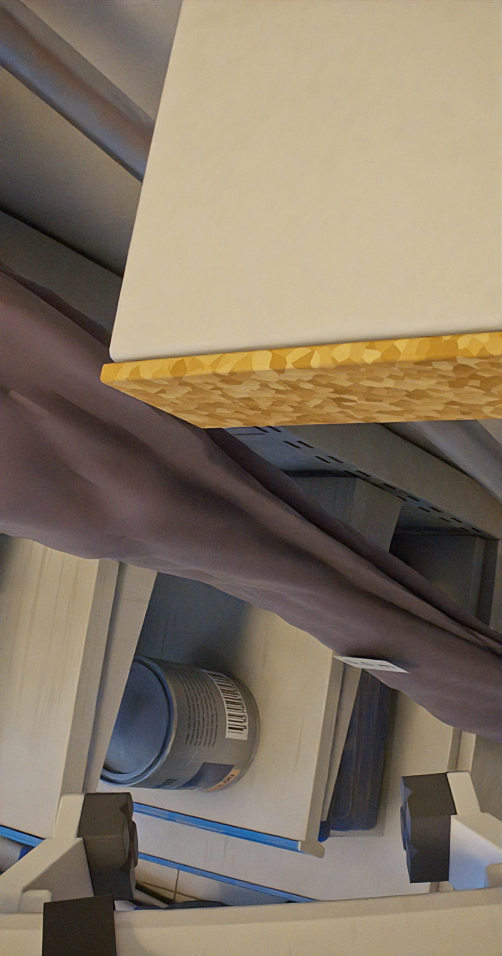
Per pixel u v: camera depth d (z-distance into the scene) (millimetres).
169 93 133
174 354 122
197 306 121
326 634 837
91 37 500
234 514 663
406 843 227
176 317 122
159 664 1002
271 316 114
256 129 122
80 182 659
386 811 1259
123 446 562
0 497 524
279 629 1083
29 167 647
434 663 905
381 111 112
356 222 111
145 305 126
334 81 117
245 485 651
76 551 596
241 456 688
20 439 510
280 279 115
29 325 488
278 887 1316
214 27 132
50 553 830
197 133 128
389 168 110
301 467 1111
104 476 558
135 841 235
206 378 119
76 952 172
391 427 1097
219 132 126
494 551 1293
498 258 100
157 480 586
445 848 221
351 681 1075
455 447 671
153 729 981
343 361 107
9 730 811
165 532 608
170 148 130
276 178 119
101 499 571
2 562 861
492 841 207
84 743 787
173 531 613
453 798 222
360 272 109
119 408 542
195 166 127
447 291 102
